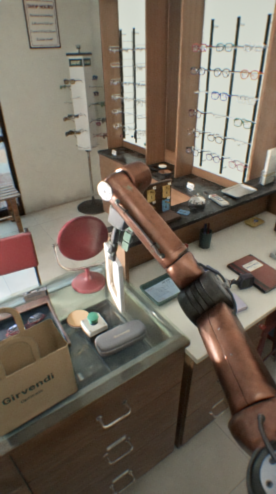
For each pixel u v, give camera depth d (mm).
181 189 2292
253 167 1876
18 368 800
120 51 2723
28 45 2931
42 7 2839
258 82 1763
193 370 1123
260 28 1698
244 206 1850
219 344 540
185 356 1127
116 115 3125
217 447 1503
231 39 1870
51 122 3400
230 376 489
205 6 1943
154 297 1324
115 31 2736
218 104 2123
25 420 744
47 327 801
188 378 1167
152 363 905
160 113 2603
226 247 1659
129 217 708
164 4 2189
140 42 2564
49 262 2869
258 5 1661
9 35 2804
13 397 686
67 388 791
